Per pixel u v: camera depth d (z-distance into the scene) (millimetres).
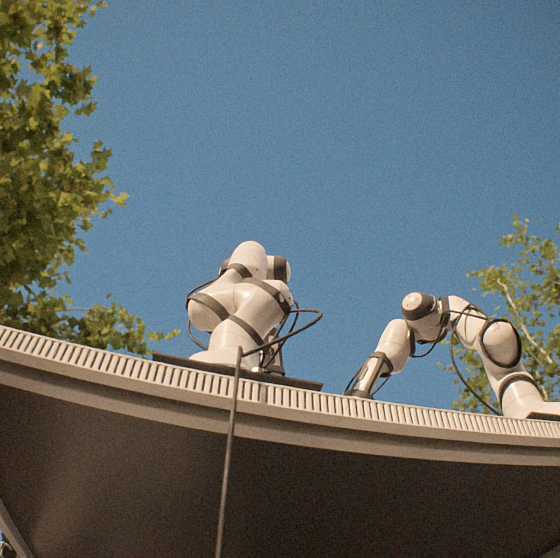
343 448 740
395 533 1061
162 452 821
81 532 1124
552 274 12702
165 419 697
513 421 790
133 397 685
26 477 933
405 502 947
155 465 853
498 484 915
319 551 1133
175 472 867
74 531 1125
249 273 1182
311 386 783
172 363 752
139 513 1005
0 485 979
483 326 1181
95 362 668
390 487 899
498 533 1110
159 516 1009
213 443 795
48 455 857
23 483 955
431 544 1127
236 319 991
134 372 675
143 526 1056
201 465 845
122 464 858
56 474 908
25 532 1182
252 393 708
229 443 579
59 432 799
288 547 1113
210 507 963
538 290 12755
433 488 909
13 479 948
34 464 888
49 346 665
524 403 1020
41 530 1151
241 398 695
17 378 651
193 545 1123
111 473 885
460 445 767
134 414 692
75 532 1129
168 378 684
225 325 982
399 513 983
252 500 934
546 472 896
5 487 983
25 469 908
